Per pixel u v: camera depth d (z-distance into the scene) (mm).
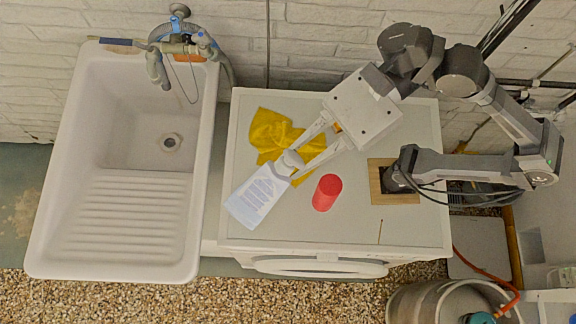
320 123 633
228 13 1001
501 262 1837
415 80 585
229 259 1802
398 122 611
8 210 1825
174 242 966
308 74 1259
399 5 949
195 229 942
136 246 948
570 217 1499
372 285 1796
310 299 1762
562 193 1548
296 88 1342
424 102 1130
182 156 1335
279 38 1097
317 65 1207
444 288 1374
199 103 1291
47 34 1108
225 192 1011
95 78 1126
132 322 1693
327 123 636
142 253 938
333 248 978
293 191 1024
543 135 634
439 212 1025
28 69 1287
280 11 990
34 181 1877
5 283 1719
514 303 1218
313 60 1182
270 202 649
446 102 1403
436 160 857
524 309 1462
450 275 1805
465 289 1368
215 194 1330
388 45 555
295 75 1266
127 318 1697
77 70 1069
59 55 1214
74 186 1038
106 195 1044
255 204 654
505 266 1831
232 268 1790
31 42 1147
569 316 1188
